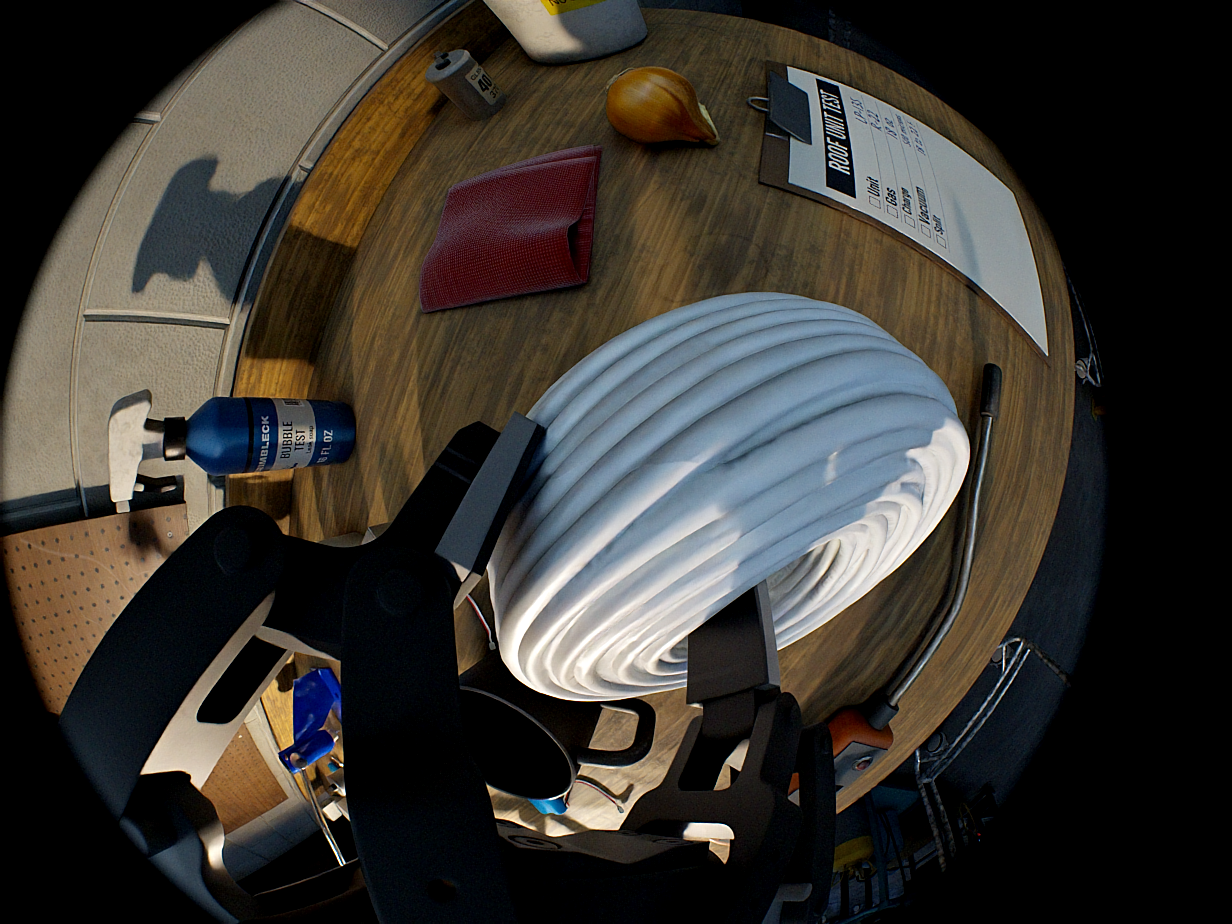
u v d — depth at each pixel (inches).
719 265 6.90
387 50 5.34
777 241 6.15
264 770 17.87
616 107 5.21
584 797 10.16
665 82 4.10
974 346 3.87
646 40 5.40
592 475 2.05
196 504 11.03
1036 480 2.81
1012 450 3.46
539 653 2.72
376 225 11.40
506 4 3.24
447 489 2.01
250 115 3.72
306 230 9.29
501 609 2.84
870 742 4.78
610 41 5.33
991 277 2.69
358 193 10.08
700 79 5.41
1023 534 3.20
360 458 12.41
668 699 8.53
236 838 12.52
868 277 5.24
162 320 6.33
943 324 4.35
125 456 4.37
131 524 6.95
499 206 8.49
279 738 19.03
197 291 7.22
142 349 5.91
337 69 4.70
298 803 25.72
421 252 10.41
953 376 4.47
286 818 23.22
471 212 8.91
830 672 6.56
